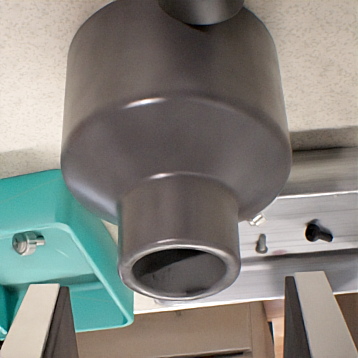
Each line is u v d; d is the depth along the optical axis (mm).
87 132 233
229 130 223
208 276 241
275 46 259
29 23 260
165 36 231
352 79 271
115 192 239
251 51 236
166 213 221
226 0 217
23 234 355
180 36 230
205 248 218
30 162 325
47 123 304
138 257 224
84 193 252
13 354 150
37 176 326
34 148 317
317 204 332
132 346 1648
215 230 220
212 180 228
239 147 226
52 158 322
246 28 241
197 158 225
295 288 160
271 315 2211
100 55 240
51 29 262
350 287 359
